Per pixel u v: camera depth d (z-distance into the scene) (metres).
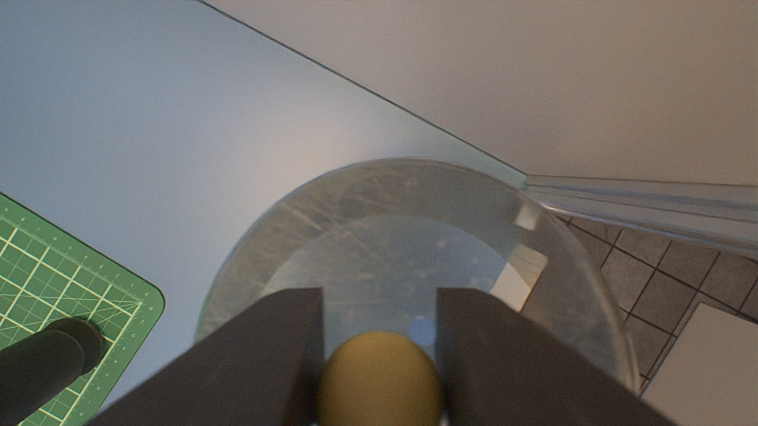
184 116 0.286
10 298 0.290
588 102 0.132
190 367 0.073
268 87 0.287
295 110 0.290
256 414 0.062
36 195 0.286
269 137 0.291
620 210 0.186
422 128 0.296
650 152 0.147
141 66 0.280
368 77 0.254
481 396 0.065
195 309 0.302
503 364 0.074
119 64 0.279
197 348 0.079
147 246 0.295
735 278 1.199
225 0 0.243
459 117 0.238
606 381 0.069
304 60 0.286
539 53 0.117
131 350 0.300
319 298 0.100
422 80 0.202
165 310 0.301
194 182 0.291
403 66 0.195
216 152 0.290
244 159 0.291
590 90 0.123
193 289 0.300
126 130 0.284
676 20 0.078
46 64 0.276
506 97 0.166
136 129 0.285
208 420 0.060
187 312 0.302
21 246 0.286
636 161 0.163
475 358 0.075
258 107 0.288
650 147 0.143
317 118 0.291
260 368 0.073
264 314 0.092
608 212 0.193
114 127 0.284
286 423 0.064
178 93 0.284
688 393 1.096
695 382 1.093
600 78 0.114
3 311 0.291
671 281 1.186
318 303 0.098
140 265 0.296
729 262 1.191
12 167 0.283
